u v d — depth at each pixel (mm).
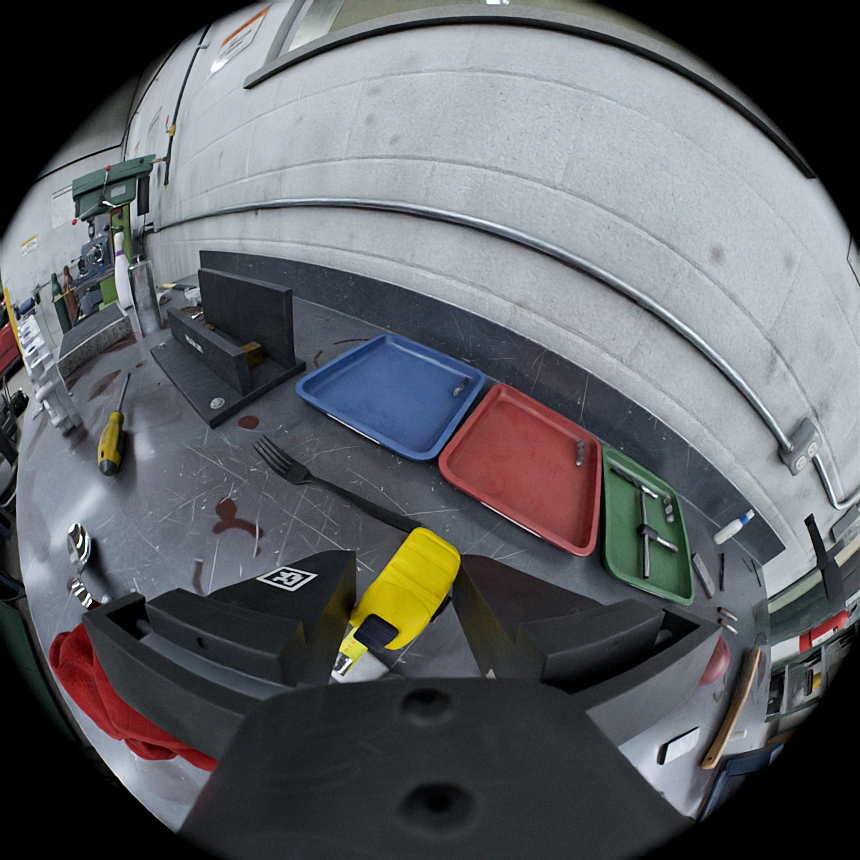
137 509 162
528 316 381
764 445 228
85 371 234
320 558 97
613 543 268
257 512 211
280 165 345
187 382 274
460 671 159
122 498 159
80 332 237
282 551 195
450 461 297
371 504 241
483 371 461
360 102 210
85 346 230
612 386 358
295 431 286
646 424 356
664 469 373
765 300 133
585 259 272
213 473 221
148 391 261
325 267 471
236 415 279
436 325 450
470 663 165
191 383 275
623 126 113
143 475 187
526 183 250
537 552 249
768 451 224
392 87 177
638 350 317
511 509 253
